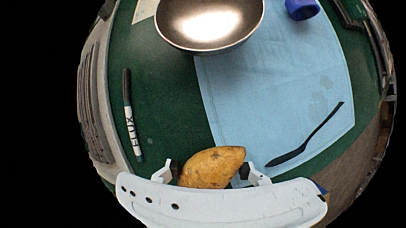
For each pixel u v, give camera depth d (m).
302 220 0.056
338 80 0.201
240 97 0.177
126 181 0.070
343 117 0.201
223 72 0.176
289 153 0.179
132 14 0.160
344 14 0.197
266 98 0.182
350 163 1.099
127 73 0.151
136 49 0.162
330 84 0.198
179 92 0.169
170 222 0.051
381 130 1.276
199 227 0.056
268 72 0.184
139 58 0.162
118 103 0.154
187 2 0.151
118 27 0.155
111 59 0.153
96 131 0.113
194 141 0.169
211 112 0.173
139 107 0.160
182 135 0.167
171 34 0.141
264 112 0.181
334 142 0.198
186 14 0.157
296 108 0.187
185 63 0.171
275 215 0.073
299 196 0.089
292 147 0.185
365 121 0.216
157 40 0.167
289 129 0.185
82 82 0.106
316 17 0.202
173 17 0.145
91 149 0.100
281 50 0.187
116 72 0.155
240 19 0.162
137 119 0.159
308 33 0.196
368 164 1.235
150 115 0.162
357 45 0.221
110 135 0.136
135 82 0.161
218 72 0.176
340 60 0.205
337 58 0.204
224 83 0.176
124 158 0.142
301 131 0.187
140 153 0.150
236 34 0.160
